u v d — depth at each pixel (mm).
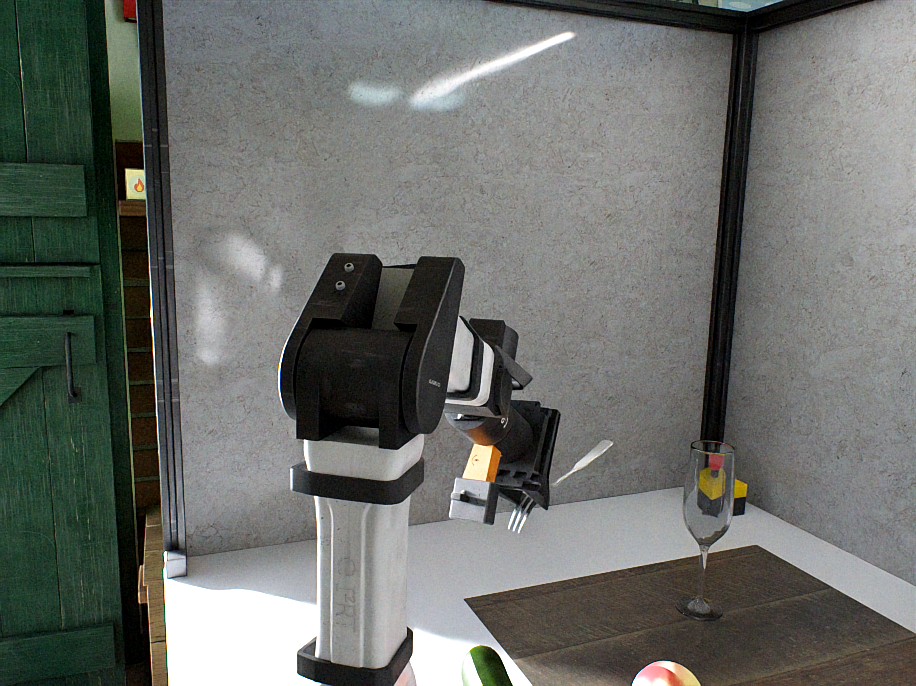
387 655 477
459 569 1050
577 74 1167
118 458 1903
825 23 1125
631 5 1157
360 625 467
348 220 1073
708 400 1364
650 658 848
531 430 832
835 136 1118
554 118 1166
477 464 782
